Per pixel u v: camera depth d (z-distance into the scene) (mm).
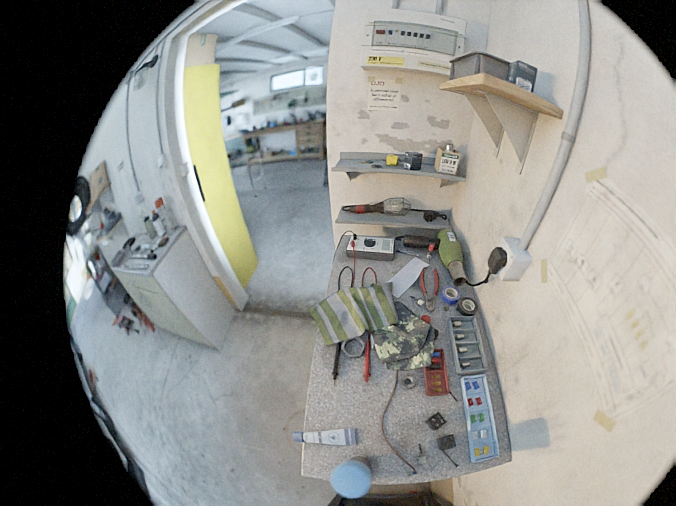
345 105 556
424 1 257
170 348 971
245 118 3408
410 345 473
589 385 183
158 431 428
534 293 352
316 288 1674
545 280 321
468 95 370
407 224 765
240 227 1429
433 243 697
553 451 198
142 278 537
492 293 520
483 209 579
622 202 148
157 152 426
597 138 163
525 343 362
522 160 365
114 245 665
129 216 579
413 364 448
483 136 538
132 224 636
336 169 602
